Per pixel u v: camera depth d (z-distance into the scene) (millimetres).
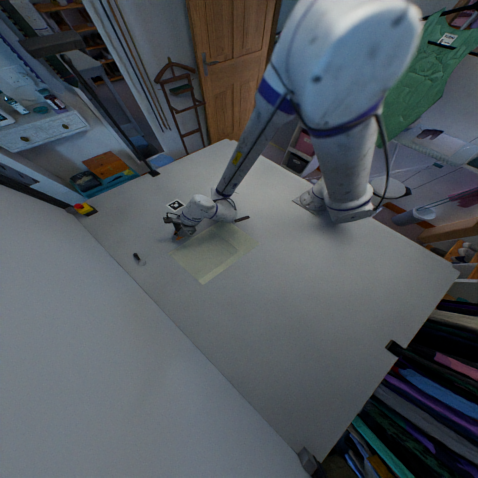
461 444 450
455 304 829
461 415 507
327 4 174
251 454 392
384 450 534
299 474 448
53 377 253
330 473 546
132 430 267
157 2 998
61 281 425
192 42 1246
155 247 796
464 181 1333
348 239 841
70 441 211
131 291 630
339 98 205
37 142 1043
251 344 635
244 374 595
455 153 1071
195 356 569
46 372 252
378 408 694
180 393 395
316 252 806
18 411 202
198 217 634
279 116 338
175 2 1039
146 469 240
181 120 1700
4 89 933
